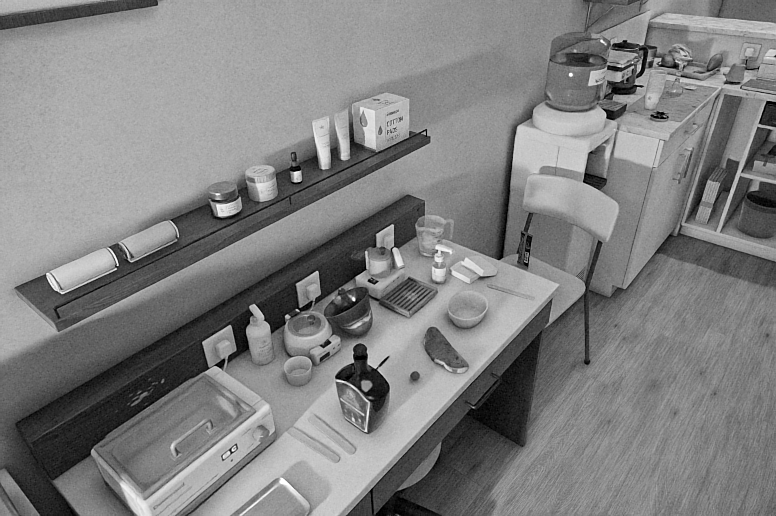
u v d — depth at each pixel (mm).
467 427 2224
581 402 2321
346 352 1496
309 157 1557
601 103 2577
